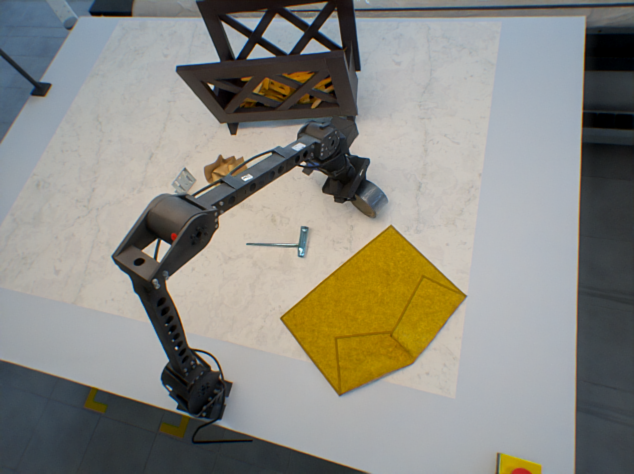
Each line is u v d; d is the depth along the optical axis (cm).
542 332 93.0
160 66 156.4
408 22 139.8
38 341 118.4
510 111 117.9
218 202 69.9
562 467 82.5
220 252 118.1
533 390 88.8
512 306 96.5
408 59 133.2
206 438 186.9
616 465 154.1
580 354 170.7
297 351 102.1
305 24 119.0
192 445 186.9
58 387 211.7
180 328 76.1
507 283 98.8
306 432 94.4
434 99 124.8
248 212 121.7
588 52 150.4
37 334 119.4
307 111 121.1
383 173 117.9
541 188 106.7
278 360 102.3
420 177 114.9
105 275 122.8
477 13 147.0
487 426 87.8
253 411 98.6
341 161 100.1
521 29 129.0
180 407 95.8
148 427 194.2
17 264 131.2
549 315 94.1
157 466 186.3
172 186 131.6
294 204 119.7
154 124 144.5
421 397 92.5
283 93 125.7
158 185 132.9
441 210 109.7
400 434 90.4
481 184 110.5
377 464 89.0
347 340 100.3
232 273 114.6
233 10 117.5
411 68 131.4
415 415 91.3
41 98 162.8
